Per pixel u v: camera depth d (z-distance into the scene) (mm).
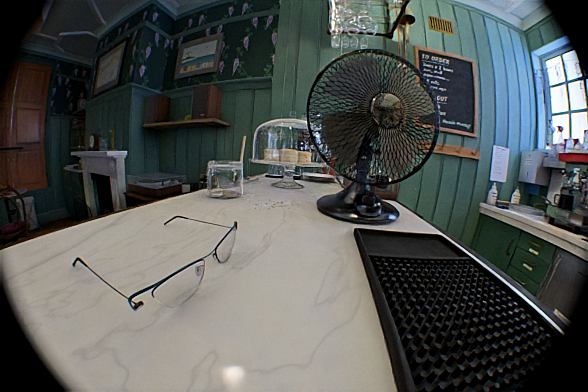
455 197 1112
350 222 303
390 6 668
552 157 613
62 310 53
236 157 1423
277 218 302
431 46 973
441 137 1077
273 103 1279
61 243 114
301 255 189
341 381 61
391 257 169
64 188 1735
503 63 822
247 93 1324
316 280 147
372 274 140
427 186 1151
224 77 1342
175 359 61
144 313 84
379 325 96
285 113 1289
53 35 776
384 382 57
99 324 61
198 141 1480
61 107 1488
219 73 1345
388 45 1050
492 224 915
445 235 249
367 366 68
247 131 1371
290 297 125
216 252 144
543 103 723
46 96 1174
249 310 108
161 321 82
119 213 232
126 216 227
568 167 400
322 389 57
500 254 787
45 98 1167
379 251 197
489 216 958
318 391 56
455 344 62
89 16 877
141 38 1087
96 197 1507
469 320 80
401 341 78
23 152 983
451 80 978
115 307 78
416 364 57
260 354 76
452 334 68
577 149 327
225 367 64
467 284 110
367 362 70
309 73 1207
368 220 289
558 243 365
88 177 1439
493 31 777
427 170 1136
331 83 293
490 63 861
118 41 1157
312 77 1207
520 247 634
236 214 304
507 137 927
